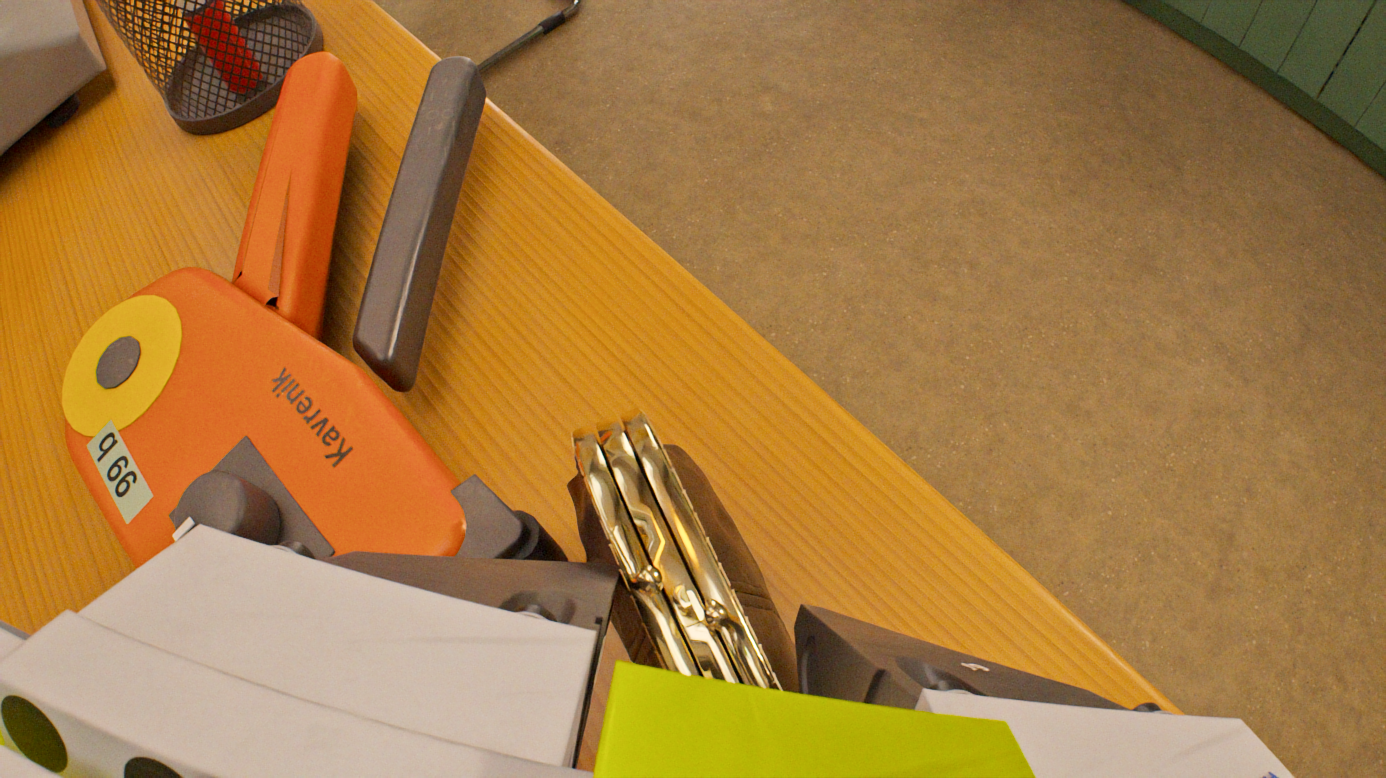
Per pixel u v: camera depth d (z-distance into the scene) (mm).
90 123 310
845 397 1252
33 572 203
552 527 210
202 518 151
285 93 253
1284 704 985
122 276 260
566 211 263
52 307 255
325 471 174
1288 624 1041
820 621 122
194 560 62
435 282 231
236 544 67
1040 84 1593
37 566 204
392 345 205
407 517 168
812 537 207
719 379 230
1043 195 1442
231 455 176
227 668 51
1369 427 1189
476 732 54
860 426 223
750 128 1538
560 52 1679
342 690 53
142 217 275
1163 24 1708
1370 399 1215
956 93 1579
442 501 171
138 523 168
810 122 1542
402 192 229
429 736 50
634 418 143
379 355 202
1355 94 1369
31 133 313
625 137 1538
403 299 212
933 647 114
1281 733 965
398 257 217
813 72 1615
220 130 293
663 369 233
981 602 197
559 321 242
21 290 261
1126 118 1544
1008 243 1388
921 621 196
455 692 57
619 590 146
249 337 193
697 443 221
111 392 186
